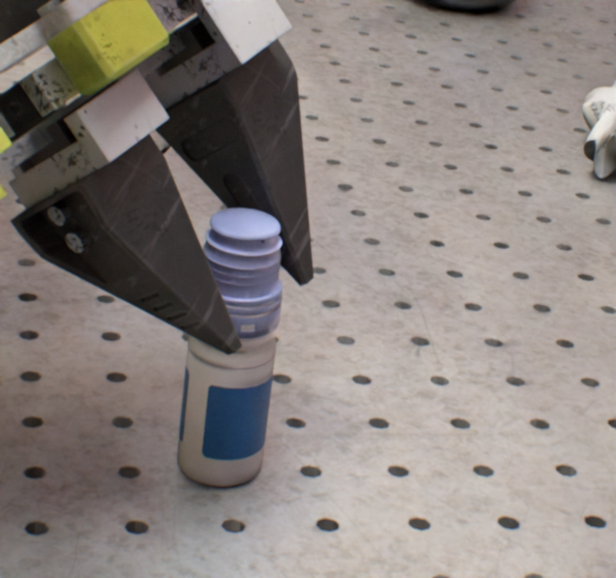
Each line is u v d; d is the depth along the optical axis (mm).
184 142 437
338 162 672
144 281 398
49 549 404
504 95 778
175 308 404
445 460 467
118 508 424
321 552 418
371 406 490
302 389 494
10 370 482
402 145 698
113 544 409
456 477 459
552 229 634
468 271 588
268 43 417
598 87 809
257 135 423
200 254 405
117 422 466
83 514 420
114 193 384
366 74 781
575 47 868
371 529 430
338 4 886
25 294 529
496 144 714
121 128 379
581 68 835
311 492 443
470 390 507
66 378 482
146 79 432
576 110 771
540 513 448
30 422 461
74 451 446
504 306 565
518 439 483
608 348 545
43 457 442
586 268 604
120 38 373
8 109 390
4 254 552
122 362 495
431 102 755
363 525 431
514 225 633
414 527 440
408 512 440
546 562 426
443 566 419
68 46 371
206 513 427
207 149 433
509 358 530
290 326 531
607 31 905
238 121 419
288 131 433
